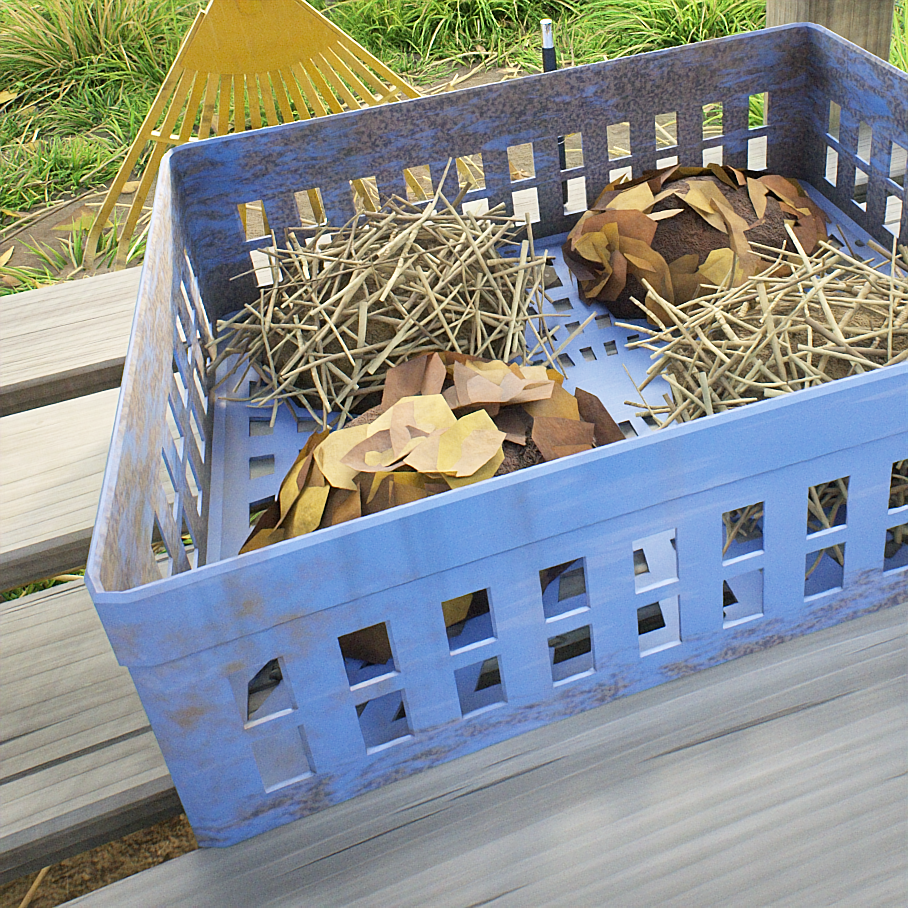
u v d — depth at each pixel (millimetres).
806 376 384
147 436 349
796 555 338
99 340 569
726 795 316
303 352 456
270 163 534
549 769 328
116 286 619
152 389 370
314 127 532
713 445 301
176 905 307
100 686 373
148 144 1444
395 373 405
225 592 270
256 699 360
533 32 1738
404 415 383
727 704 341
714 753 328
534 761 331
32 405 548
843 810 310
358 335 452
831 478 326
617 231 512
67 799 338
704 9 1492
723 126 612
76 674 378
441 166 566
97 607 264
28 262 1175
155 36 1578
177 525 372
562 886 299
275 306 516
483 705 345
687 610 334
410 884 304
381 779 325
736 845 304
